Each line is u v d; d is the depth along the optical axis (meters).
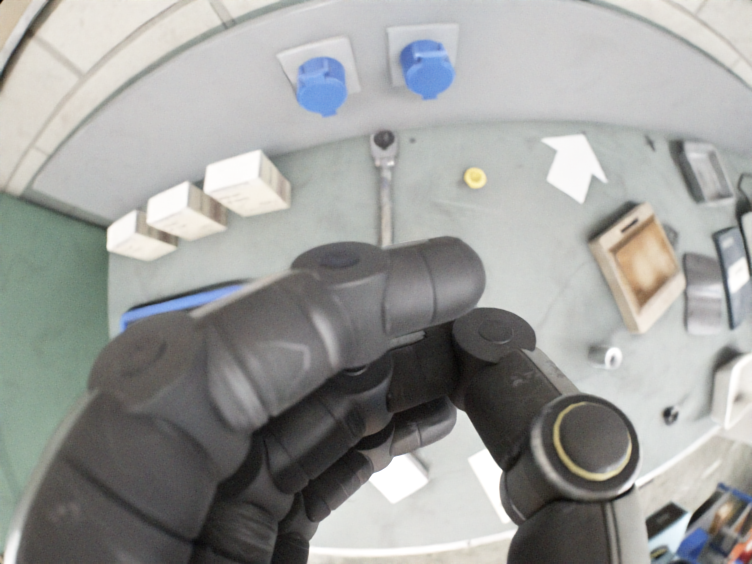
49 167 0.216
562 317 0.363
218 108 0.290
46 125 0.159
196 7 0.151
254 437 0.053
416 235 0.394
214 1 0.154
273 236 0.412
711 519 0.645
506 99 0.355
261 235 0.414
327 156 0.421
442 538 0.332
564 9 0.179
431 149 0.409
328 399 0.064
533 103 0.360
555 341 0.359
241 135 0.358
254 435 0.053
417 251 0.064
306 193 0.416
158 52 0.182
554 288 0.369
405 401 0.074
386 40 0.241
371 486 0.354
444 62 0.237
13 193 0.203
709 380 0.311
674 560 0.157
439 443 0.356
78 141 0.216
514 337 0.077
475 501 0.338
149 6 0.120
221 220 0.406
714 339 0.320
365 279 0.052
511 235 0.383
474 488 0.341
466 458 0.349
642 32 0.169
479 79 0.314
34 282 0.280
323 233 0.405
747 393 0.254
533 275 0.374
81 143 0.223
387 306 0.057
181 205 0.319
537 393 0.058
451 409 0.098
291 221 0.412
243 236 0.417
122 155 0.294
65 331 0.356
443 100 0.357
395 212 0.400
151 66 0.195
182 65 0.203
